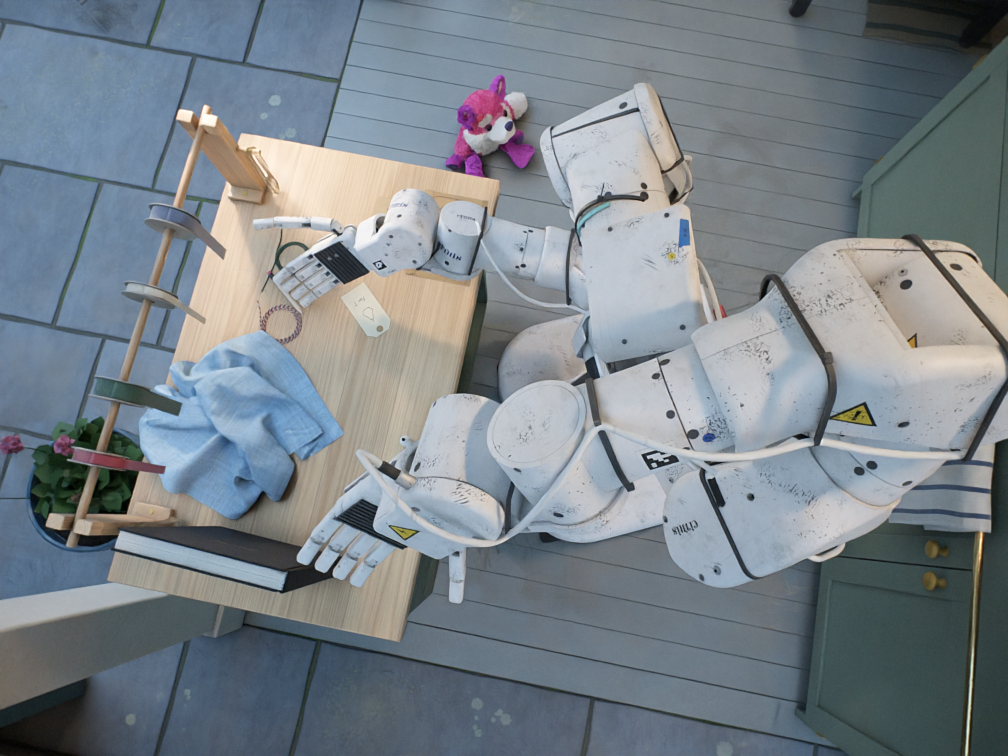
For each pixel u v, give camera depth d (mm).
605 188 741
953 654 1237
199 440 1172
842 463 558
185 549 848
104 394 958
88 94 2185
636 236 619
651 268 609
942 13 2250
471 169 2071
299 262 1141
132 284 992
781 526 580
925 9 2254
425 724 1832
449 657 1864
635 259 617
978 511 1161
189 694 1844
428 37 2228
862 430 455
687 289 592
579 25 2239
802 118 2178
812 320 448
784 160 2150
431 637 1874
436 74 2203
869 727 1465
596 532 1559
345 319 1216
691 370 470
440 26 2237
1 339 2030
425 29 2234
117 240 2090
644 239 615
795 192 2130
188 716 1833
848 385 424
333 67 2206
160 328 2040
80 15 2239
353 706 1840
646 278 610
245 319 1215
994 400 434
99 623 1208
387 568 1135
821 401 440
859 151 2157
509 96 2130
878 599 1526
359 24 2236
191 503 1153
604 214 740
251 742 1822
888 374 411
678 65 2213
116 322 2041
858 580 1612
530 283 2070
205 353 1203
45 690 1093
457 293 1226
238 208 1255
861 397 426
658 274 606
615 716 1838
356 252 1061
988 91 1483
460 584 717
